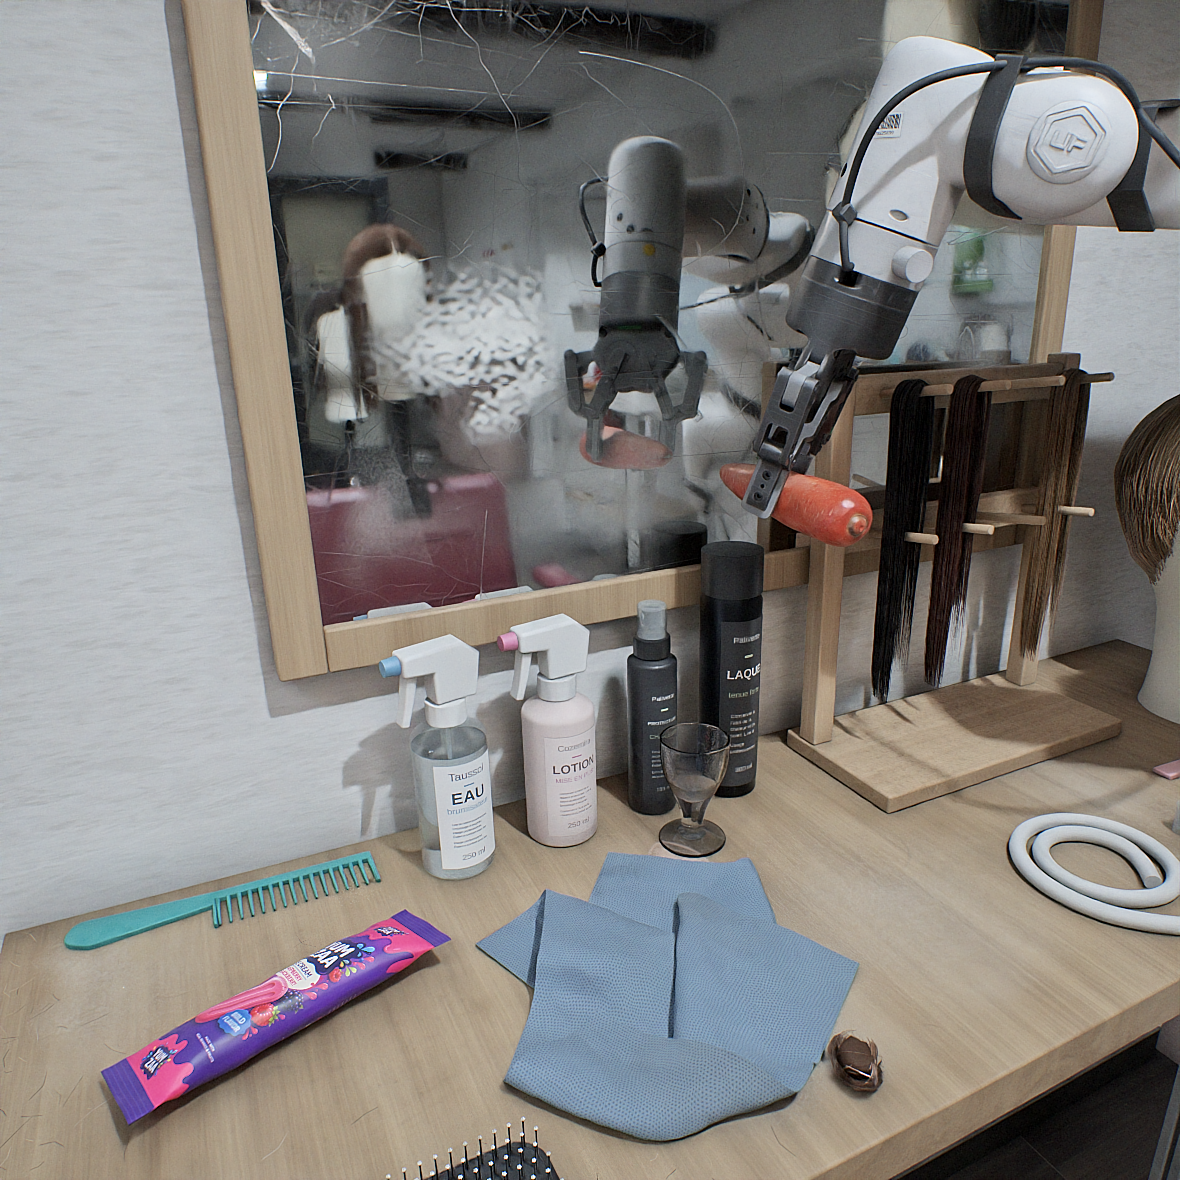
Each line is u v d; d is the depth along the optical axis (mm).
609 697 784
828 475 735
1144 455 839
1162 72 865
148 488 578
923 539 715
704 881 652
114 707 606
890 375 735
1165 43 856
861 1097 472
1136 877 644
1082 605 1044
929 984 550
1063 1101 1364
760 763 821
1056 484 802
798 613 853
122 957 590
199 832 657
